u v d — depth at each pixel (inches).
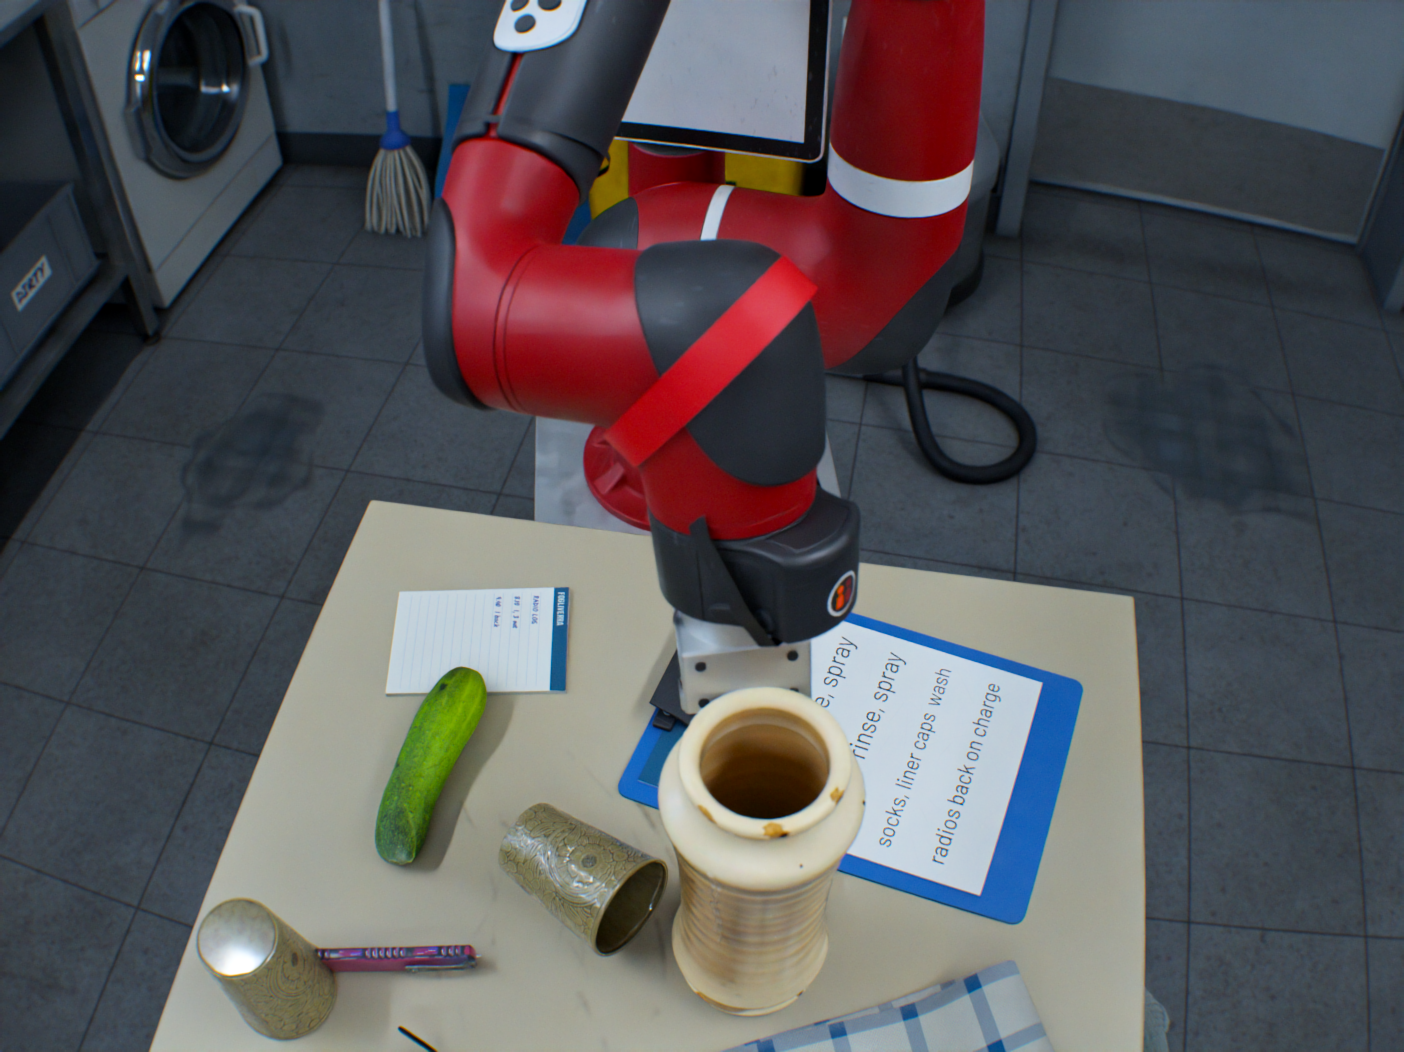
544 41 22.92
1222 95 96.70
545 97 22.86
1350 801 65.24
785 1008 30.67
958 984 29.78
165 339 95.40
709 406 20.30
